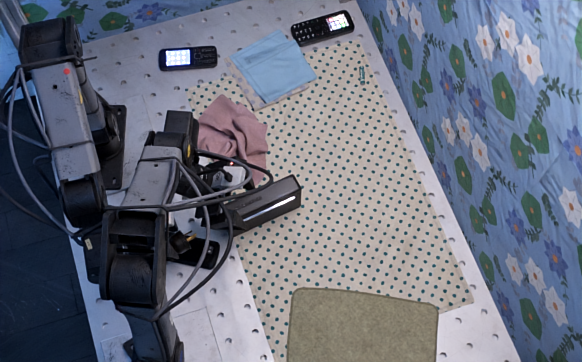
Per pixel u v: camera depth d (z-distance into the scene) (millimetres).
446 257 1442
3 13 1419
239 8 1674
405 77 1513
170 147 1150
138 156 1515
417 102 1488
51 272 2218
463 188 1384
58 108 1113
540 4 931
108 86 1594
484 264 1397
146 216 1030
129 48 1632
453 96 1297
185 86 1594
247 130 1513
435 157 1483
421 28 1346
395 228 1466
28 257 2236
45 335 2143
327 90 1589
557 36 915
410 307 1401
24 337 2141
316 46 1634
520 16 988
